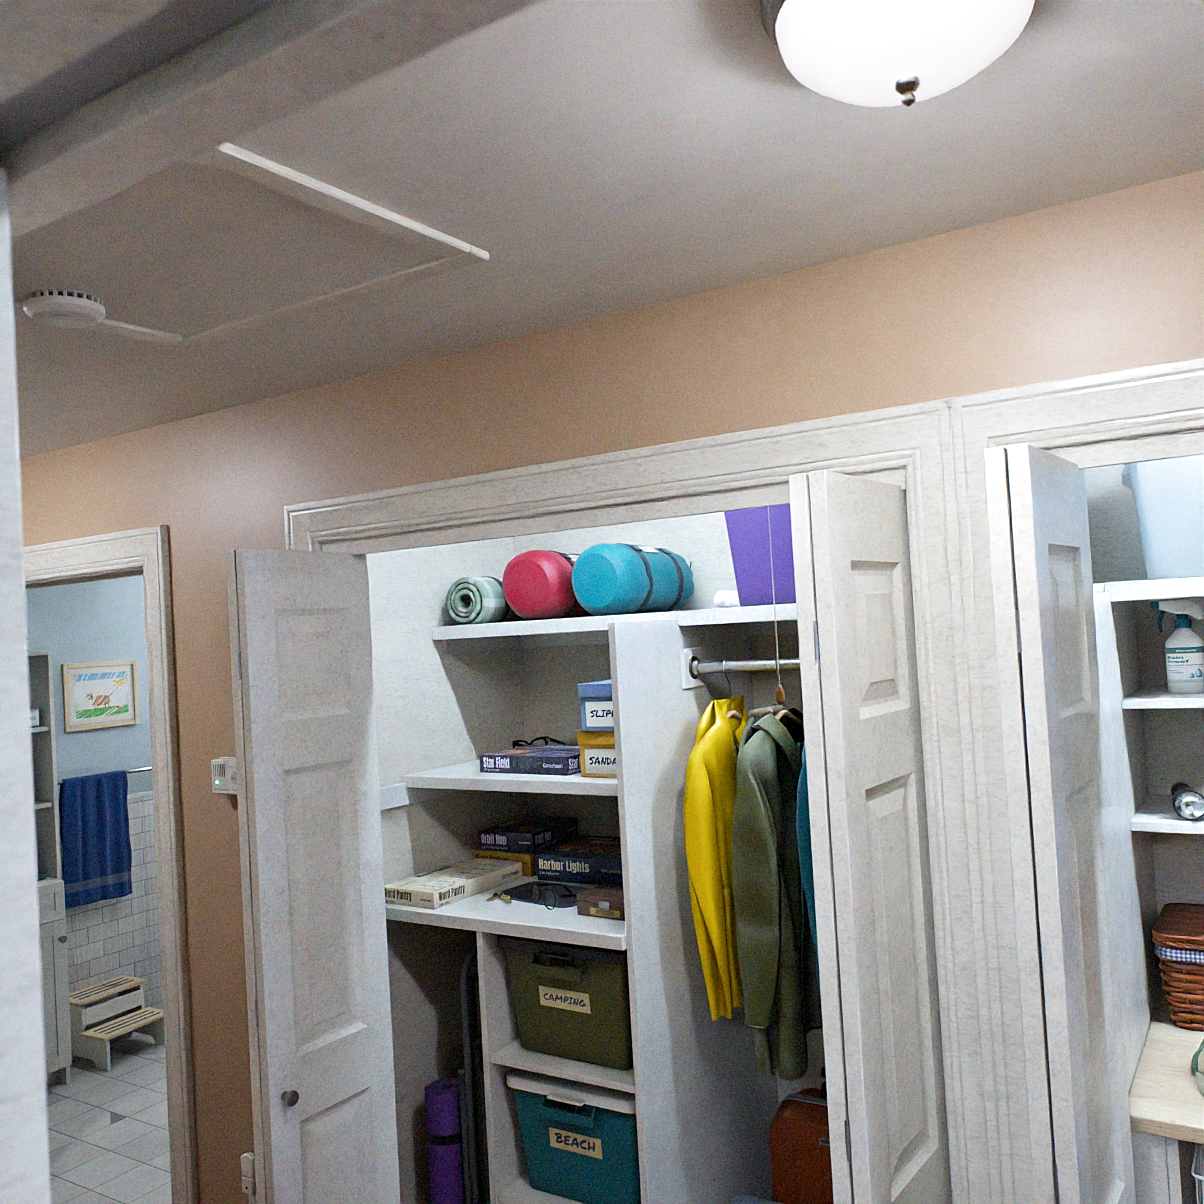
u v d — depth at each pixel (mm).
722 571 3096
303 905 2444
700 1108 2639
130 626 5322
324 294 1952
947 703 1832
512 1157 2708
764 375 2027
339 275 1865
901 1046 1745
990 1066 1794
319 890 2480
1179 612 2264
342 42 417
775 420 2015
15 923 498
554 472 2267
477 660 3309
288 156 1415
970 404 1804
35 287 1837
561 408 2279
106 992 4872
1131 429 1680
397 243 1730
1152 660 2500
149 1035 5086
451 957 3124
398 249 1757
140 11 389
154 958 5312
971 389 1822
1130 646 2391
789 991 2393
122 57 451
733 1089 2791
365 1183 2543
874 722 1733
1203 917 2323
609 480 2196
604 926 2518
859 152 1503
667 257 1886
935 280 1853
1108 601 2147
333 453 2648
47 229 1594
